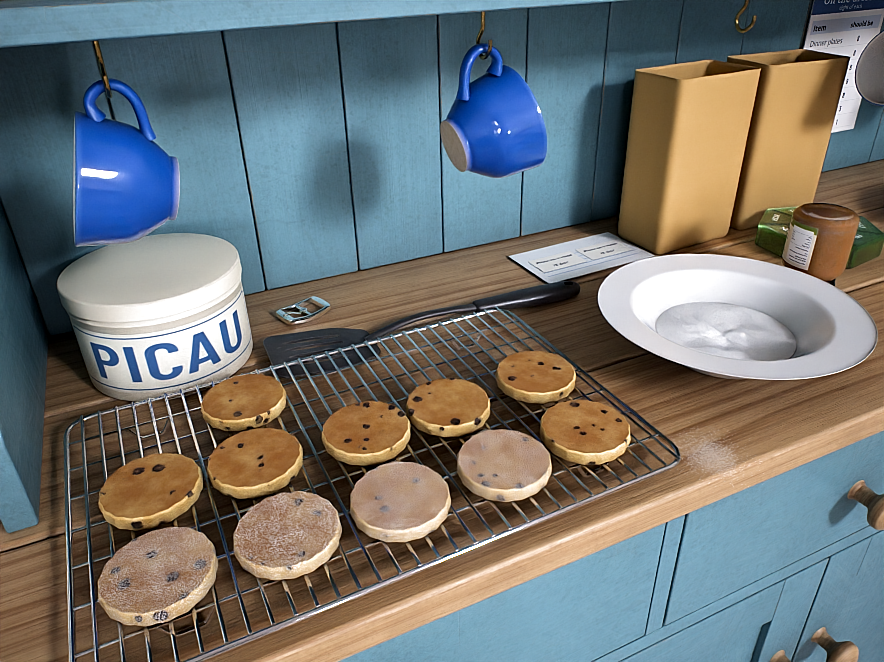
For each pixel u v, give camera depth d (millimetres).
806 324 614
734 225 878
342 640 392
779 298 650
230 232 712
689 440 525
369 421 507
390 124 734
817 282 650
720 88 744
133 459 520
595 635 549
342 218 759
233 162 682
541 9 750
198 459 495
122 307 533
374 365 626
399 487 446
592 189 892
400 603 404
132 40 599
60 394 597
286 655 379
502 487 444
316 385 600
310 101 688
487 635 484
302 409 570
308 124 697
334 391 560
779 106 807
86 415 570
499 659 504
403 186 774
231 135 670
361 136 727
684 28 841
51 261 651
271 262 747
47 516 471
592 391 583
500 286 758
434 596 411
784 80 792
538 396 534
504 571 429
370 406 523
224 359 599
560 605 507
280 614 399
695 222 821
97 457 523
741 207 862
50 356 652
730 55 890
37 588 419
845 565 707
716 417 548
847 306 609
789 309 638
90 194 422
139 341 551
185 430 550
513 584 439
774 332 621
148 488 451
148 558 400
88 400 588
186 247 623
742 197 856
